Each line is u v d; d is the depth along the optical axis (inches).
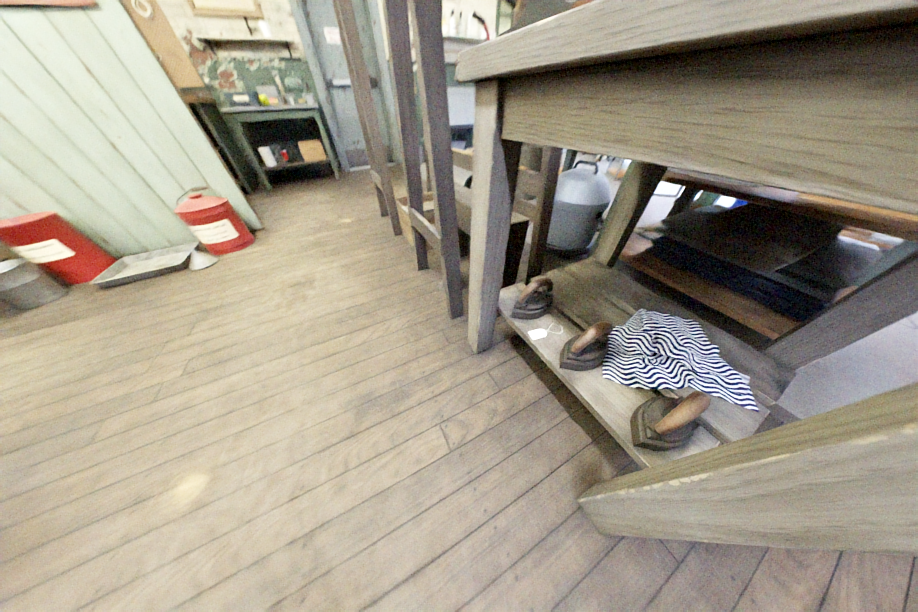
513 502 20.23
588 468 22.00
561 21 8.01
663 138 7.46
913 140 4.03
